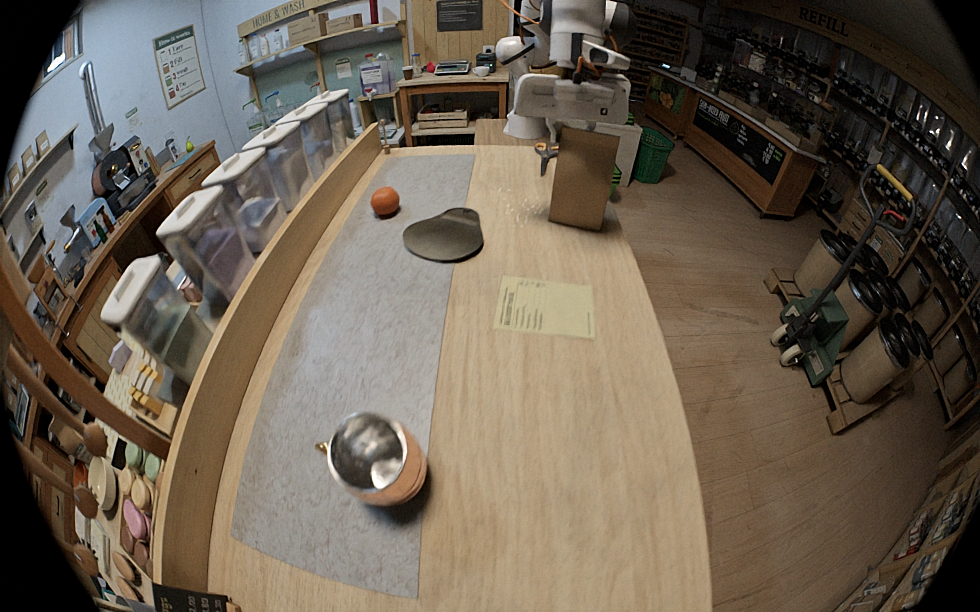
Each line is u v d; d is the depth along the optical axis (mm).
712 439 1125
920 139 804
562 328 453
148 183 1022
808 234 2350
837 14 1187
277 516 247
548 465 325
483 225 612
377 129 817
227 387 312
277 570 200
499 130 1181
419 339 433
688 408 1236
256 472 277
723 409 1217
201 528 187
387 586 218
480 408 371
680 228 2154
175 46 1016
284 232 458
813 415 1120
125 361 410
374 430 310
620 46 455
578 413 368
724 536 823
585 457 331
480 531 273
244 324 361
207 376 276
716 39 3588
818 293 1124
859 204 1870
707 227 2198
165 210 1243
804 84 1626
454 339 437
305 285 495
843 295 1131
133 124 931
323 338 424
